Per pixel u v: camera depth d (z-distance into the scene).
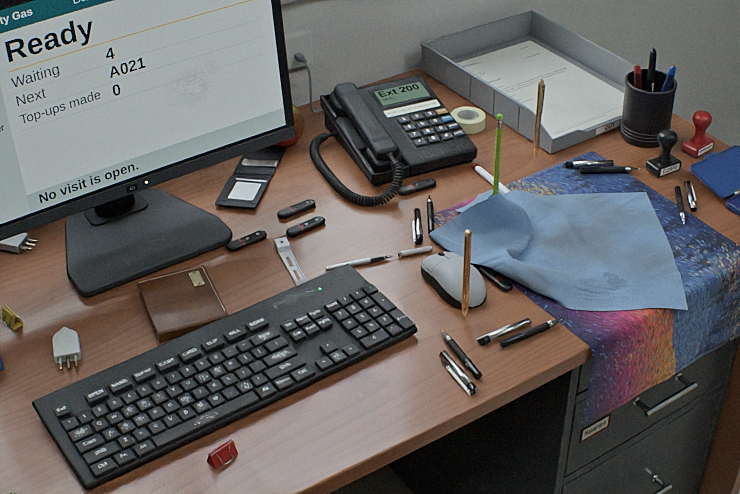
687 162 1.671
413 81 1.763
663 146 1.616
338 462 1.184
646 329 1.380
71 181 1.395
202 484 1.158
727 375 1.821
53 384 1.284
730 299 1.474
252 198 1.584
